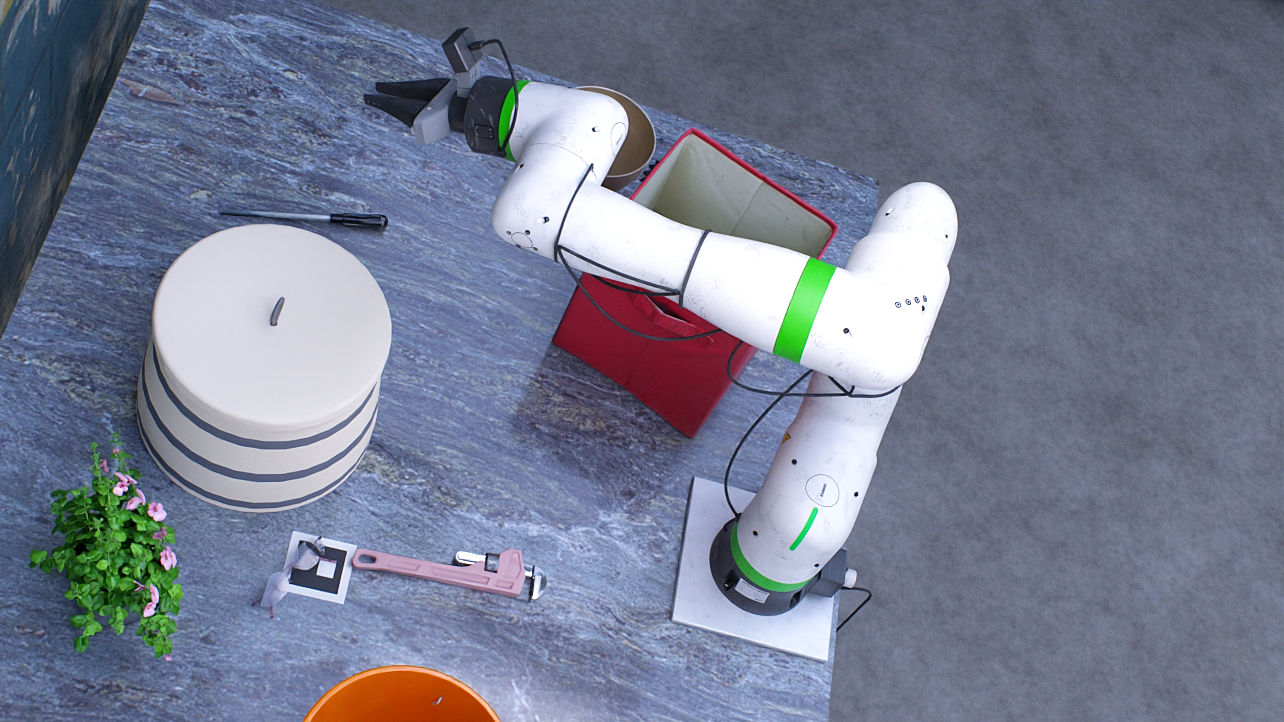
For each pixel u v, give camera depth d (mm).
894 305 1963
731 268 1982
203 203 2559
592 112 2086
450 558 2375
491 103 2124
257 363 2181
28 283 2410
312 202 2615
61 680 2141
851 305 1957
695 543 2483
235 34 2739
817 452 2321
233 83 2688
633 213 2018
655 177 2510
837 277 1979
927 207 2070
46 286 2416
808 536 2268
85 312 2412
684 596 2433
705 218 2639
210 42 2717
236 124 2650
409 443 2449
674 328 2402
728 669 2407
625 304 2441
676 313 2394
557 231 2015
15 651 2143
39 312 2392
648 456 2550
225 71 2696
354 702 2008
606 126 2091
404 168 2697
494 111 2121
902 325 1957
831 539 2281
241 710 2185
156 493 2303
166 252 2498
